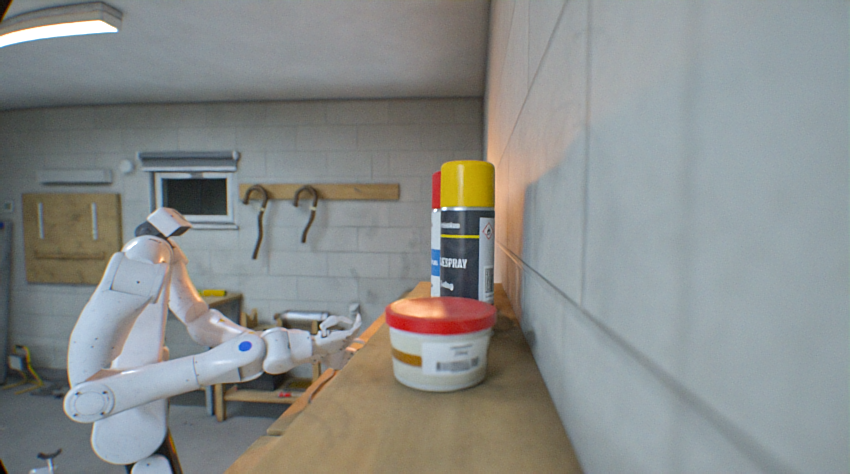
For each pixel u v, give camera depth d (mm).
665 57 126
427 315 312
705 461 101
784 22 76
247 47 2163
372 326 2075
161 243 929
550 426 257
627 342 155
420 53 2232
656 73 133
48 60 2305
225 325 1258
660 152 130
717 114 99
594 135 202
